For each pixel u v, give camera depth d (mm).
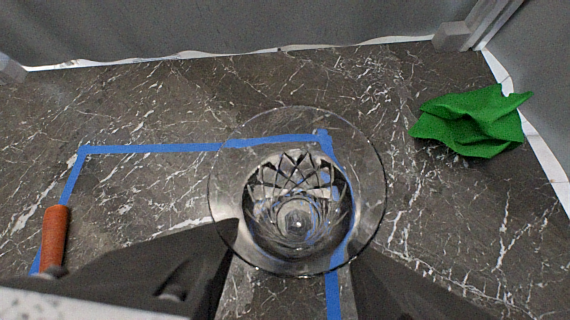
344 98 385
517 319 241
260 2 371
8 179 383
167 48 461
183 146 376
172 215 328
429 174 316
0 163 399
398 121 356
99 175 369
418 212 296
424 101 367
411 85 383
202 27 412
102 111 428
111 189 356
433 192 305
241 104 402
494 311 246
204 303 56
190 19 404
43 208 353
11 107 457
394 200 306
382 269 79
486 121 277
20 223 346
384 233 290
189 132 387
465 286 258
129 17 393
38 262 318
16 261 322
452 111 309
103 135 403
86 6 384
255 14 389
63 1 372
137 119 411
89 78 471
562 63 287
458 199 298
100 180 364
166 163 366
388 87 386
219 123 389
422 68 396
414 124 350
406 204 302
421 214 295
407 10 389
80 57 495
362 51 427
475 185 304
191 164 360
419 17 396
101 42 443
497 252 269
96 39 437
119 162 375
